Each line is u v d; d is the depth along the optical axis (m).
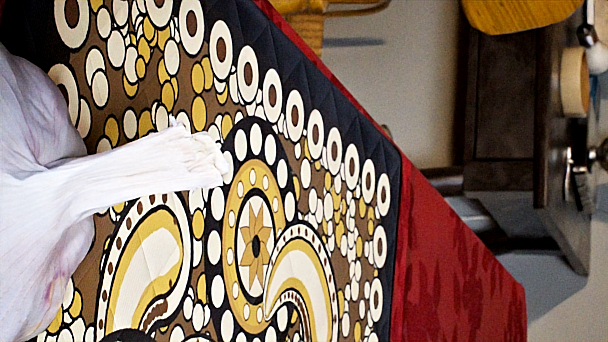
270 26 0.463
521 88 1.682
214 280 0.415
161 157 0.232
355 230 0.553
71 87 0.332
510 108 1.680
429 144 2.146
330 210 0.523
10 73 0.240
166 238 0.383
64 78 0.329
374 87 2.200
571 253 1.833
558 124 1.701
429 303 0.684
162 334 0.380
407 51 2.200
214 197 0.416
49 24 0.322
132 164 0.231
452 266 0.732
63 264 0.248
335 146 0.529
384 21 2.226
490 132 1.679
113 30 0.354
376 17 2.232
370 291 0.572
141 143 0.231
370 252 0.573
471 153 1.682
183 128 0.231
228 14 0.428
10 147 0.231
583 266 1.914
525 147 1.660
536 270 2.041
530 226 1.863
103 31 0.349
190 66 0.400
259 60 0.453
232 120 0.431
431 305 0.687
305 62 0.496
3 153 0.230
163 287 0.381
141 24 0.370
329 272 0.521
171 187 0.232
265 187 0.457
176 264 0.390
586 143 1.809
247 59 0.443
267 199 0.459
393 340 0.620
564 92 1.716
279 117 0.471
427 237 0.681
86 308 0.338
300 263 0.490
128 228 0.361
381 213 0.588
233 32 0.431
